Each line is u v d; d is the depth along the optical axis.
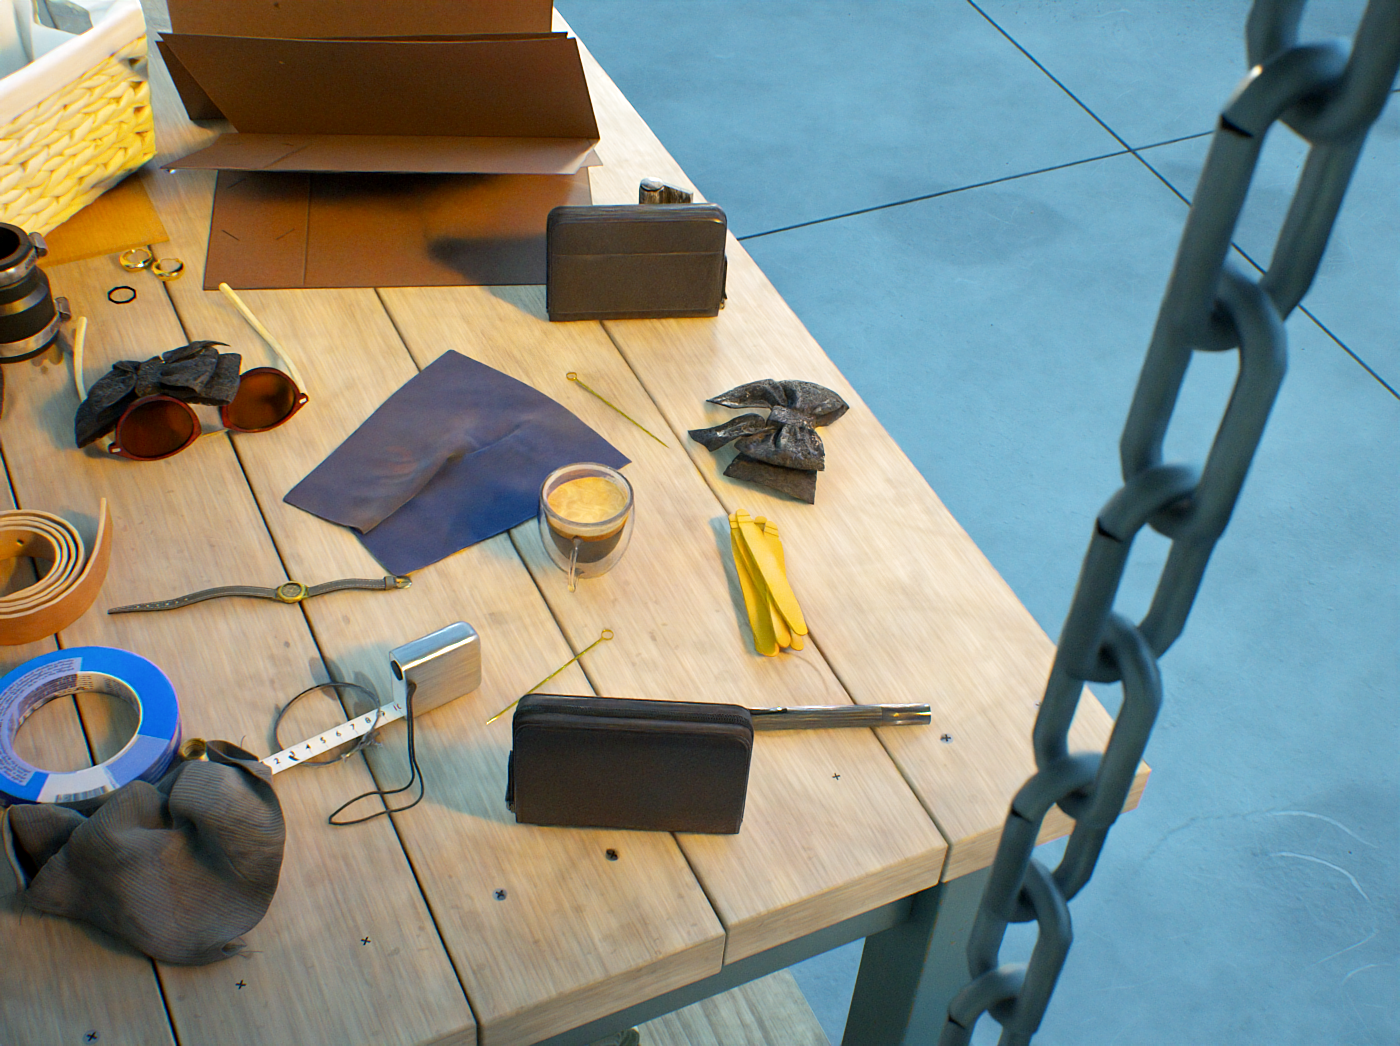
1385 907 2.124
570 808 1.056
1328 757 2.279
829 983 1.999
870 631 1.208
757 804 1.100
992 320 2.866
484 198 1.525
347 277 1.436
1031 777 0.229
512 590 1.211
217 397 1.257
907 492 1.307
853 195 3.085
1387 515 2.608
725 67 3.350
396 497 1.251
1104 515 0.194
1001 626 1.220
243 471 1.285
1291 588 2.488
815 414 1.314
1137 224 3.084
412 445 1.301
